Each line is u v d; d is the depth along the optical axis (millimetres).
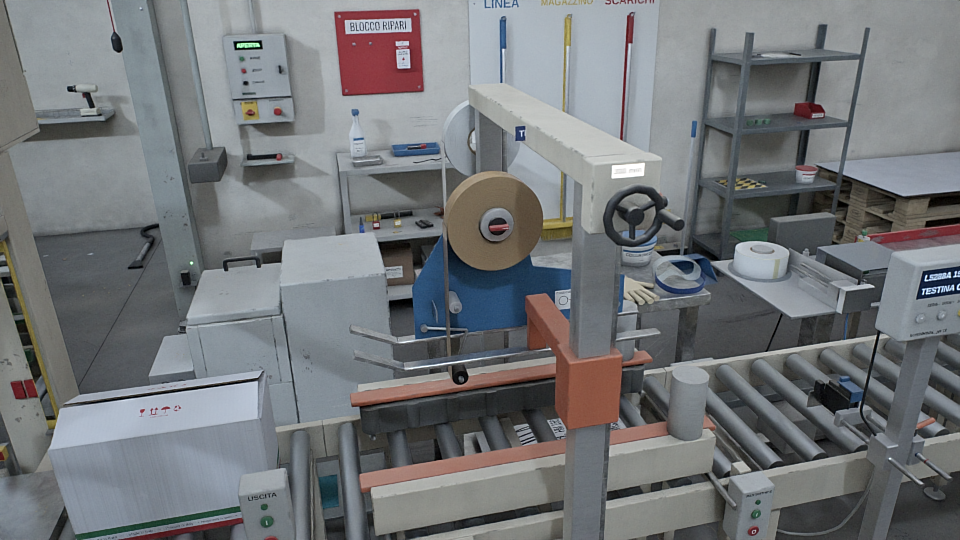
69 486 1352
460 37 3872
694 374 1517
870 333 3692
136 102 3467
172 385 1487
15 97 1730
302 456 1691
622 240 995
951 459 1730
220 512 1457
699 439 1545
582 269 1115
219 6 3528
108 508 1390
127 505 1398
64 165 5269
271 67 3540
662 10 4092
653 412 1995
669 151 4455
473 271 1534
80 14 4925
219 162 3427
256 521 1194
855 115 4690
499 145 1752
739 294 4176
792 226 2657
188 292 3895
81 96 5121
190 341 1892
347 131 3918
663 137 4407
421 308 1538
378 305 1987
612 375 1197
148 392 1431
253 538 1206
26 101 1792
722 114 4446
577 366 1172
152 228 5534
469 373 1823
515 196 1430
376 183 4071
